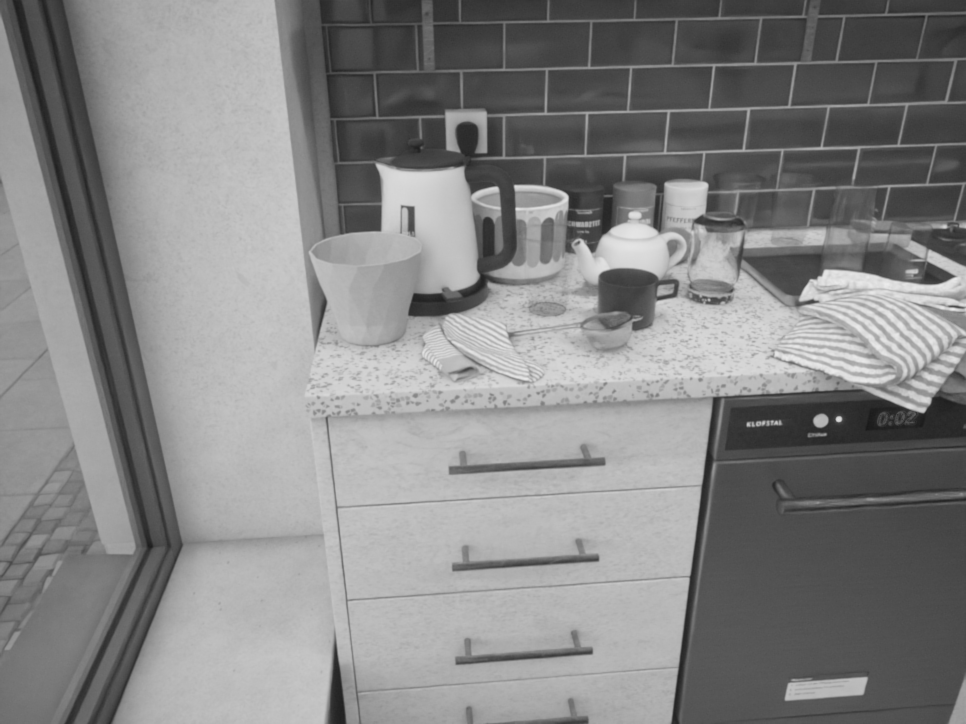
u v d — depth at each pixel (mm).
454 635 1158
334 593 1106
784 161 1503
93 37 1051
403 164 1113
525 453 1033
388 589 1111
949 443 1068
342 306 1045
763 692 1249
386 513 1055
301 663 1154
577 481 1060
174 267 1194
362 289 1018
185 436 1319
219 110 1104
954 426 1055
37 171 1114
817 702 1270
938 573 1172
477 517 1071
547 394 975
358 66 1366
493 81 1395
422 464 1027
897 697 1281
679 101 1438
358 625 1134
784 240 1493
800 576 1151
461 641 1165
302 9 1329
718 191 1519
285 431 1331
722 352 1046
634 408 1018
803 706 1271
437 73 1382
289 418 1321
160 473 1310
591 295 1243
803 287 1260
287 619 1234
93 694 1054
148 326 1230
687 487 1080
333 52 1352
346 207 1469
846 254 1409
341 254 1122
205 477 1356
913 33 1423
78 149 1063
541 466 992
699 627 1177
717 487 1069
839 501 1025
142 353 1249
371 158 1434
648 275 1137
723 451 1042
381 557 1086
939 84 1467
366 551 1079
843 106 1470
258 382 1288
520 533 1089
